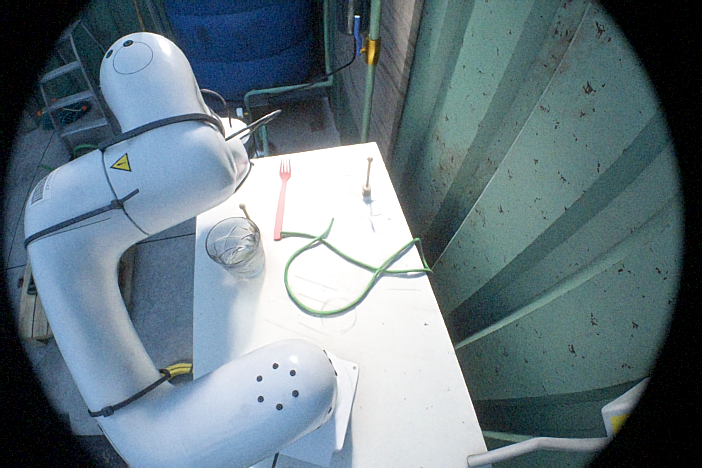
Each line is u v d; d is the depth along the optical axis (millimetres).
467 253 580
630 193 262
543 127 340
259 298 523
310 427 211
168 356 1266
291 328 497
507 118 427
